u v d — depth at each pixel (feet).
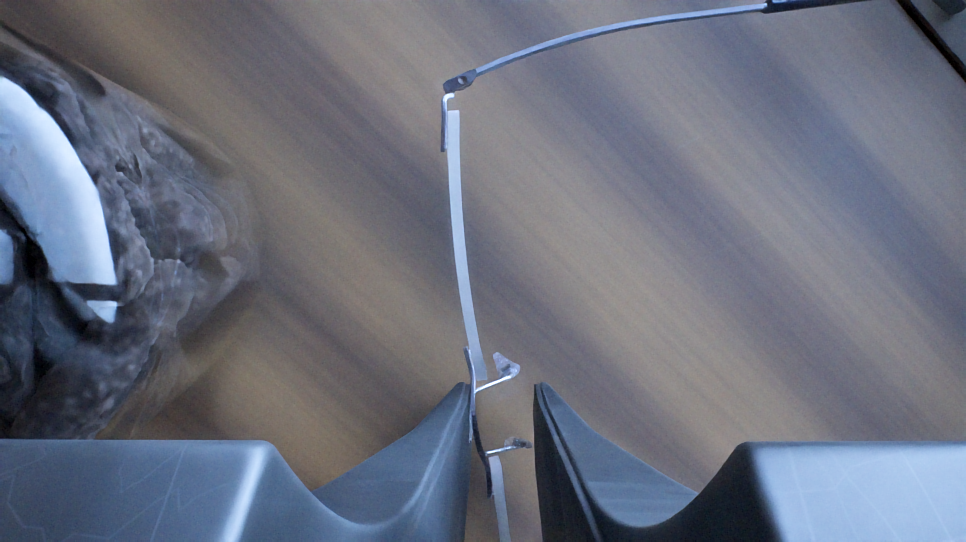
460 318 0.501
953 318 0.556
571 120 0.499
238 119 0.468
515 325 0.507
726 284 0.527
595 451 0.307
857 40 0.523
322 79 0.473
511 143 0.495
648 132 0.508
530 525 0.523
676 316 0.524
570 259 0.508
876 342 0.549
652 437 0.530
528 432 0.516
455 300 0.500
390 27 0.476
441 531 0.304
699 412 0.534
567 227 0.506
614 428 0.525
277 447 0.492
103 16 0.451
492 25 0.485
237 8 0.462
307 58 0.471
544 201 0.502
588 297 0.513
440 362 0.502
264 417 0.489
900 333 0.551
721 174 0.518
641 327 0.521
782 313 0.535
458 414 0.381
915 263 0.547
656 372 0.526
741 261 0.527
